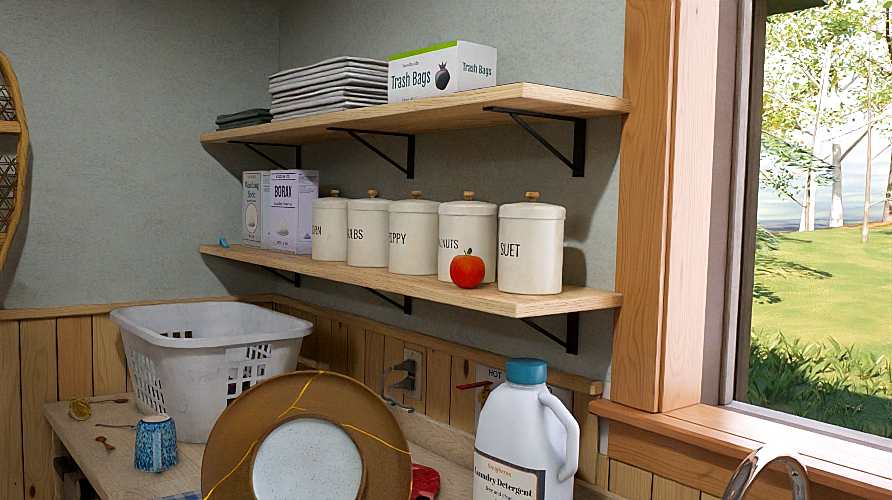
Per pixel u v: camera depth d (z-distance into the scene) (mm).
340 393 1131
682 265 1180
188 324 2035
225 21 2151
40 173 1881
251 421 1092
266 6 2226
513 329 1448
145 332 1606
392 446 1119
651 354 1169
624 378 1213
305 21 2116
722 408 1290
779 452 849
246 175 2072
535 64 1381
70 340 1944
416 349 1694
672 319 1174
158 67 2044
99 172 1969
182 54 2082
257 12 2210
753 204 3848
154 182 2061
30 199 1871
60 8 1880
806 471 896
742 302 3821
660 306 1161
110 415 1807
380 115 1337
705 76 1183
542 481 1107
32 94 1855
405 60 1402
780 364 5993
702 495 1105
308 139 1923
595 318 1280
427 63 1348
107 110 1970
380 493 1092
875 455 989
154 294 2083
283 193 1879
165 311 1998
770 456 838
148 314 1969
